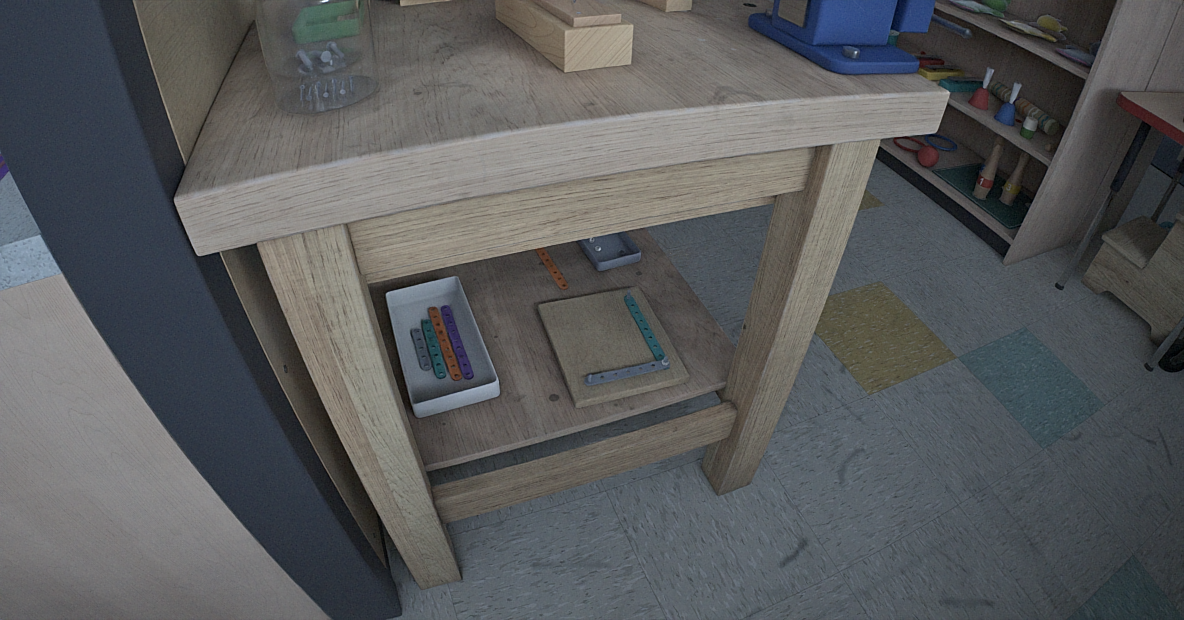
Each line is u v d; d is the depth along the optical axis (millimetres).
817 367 1264
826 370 1258
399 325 969
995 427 1133
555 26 475
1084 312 1438
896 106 513
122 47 272
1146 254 1359
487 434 818
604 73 487
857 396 1202
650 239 1181
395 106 429
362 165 370
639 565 919
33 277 312
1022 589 851
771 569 913
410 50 532
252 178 347
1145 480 1001
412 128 399
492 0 684
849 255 1585
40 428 383
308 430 599
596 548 941
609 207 545
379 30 589
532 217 521
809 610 855
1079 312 1437
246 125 409
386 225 471
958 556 912
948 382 1234
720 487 1001
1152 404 1169
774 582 895
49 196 288
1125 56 1169
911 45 2087
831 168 585
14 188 345
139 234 332
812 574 903
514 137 400
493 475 785
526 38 546
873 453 1091
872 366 1269
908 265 1564
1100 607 802
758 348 794
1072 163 1380
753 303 782
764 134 479
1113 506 961
